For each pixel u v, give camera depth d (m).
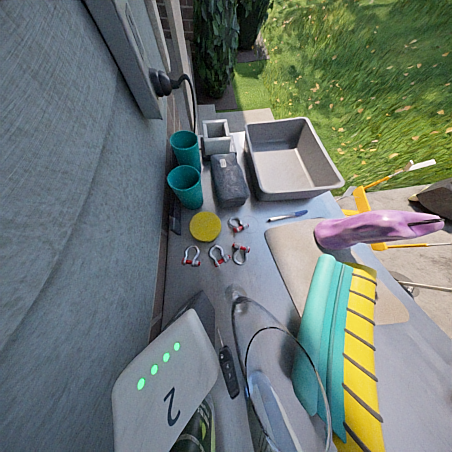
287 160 0.415
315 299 0.230
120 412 0.100
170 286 0.261
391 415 0.211
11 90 0.102
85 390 0.124
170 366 0.107
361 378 0.187
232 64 1.914
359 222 0.229
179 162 0.334
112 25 0.191
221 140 0.353
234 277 0.270
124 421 0.099
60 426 0.113
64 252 0.111
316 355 0.201
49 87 0.121
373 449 0.171
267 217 0.331
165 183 0.339
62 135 0.118
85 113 0.143
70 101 0.133
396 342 0.239
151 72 0.233
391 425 0.208
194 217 0.302
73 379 0.116
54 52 0.134
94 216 0.136
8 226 0.085
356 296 0.223
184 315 0.123
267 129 0.419
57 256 0.100
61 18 0.152
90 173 0.132
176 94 1.889
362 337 0.201
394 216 0.205
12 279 0.084
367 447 0.171
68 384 0.114
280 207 0.344
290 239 0.304
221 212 0.336
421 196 1.299
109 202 0.156
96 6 0.184
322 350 0.205
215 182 0.305
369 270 0.235
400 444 0.204
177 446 0.152
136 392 0.103
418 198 1.312
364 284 0.227
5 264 0.083
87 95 0.151
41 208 0.097
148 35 0.418
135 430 0.097
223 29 1.607
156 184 0.284
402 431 0.208
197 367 0.106
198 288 0.260
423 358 0.235
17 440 0.097
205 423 0.171
